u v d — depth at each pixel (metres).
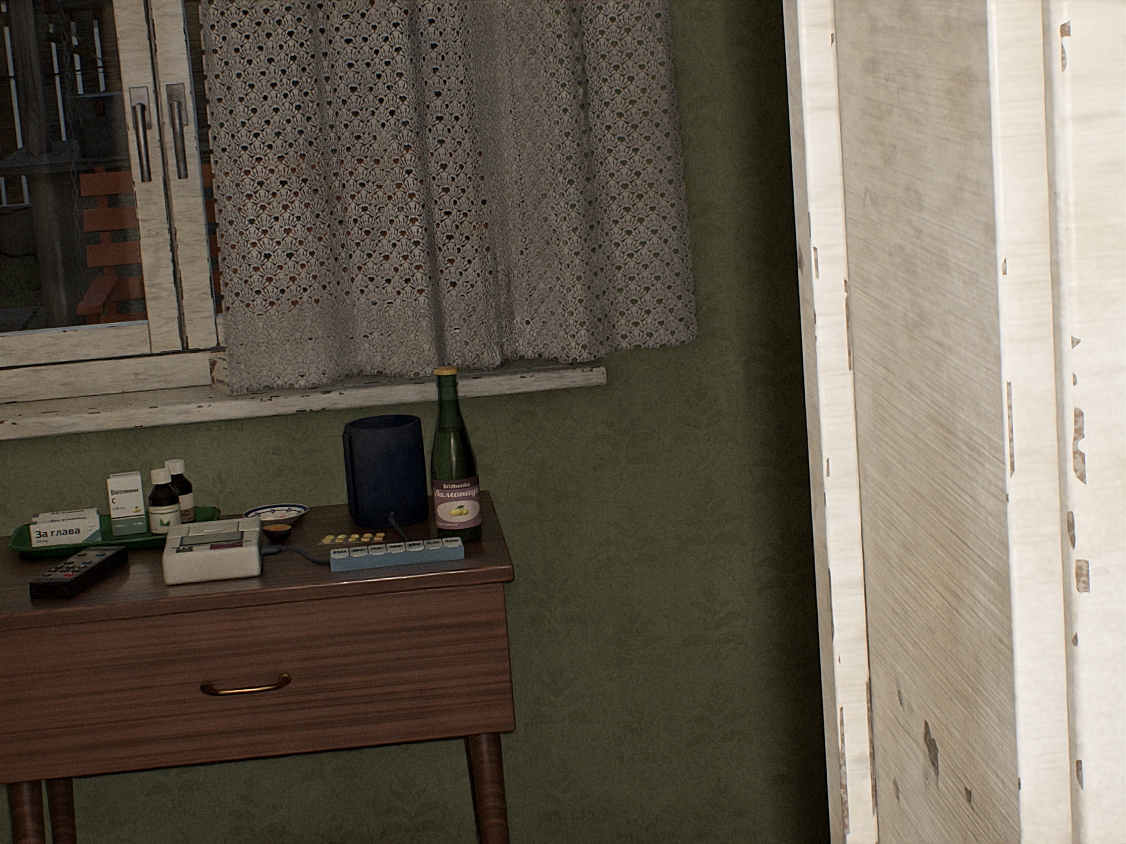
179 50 3.440
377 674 3.046
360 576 3.021
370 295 3.316
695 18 3.403
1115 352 0.601
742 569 3.557
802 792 3.630
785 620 3.578
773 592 3.568
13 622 2.976
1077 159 0.591
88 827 3.532
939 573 0.703
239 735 3.043
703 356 3.493
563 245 3.283
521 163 3.313
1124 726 0.620
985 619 0.655
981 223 0.621
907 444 0.729
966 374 0.651
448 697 3.060
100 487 3.442
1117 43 0.587
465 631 3.047
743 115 3.434
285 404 3.406
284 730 3.047
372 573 3.031
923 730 0.743
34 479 3.431
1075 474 0.607
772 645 3.583
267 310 3.542
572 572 3.533
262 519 3.290
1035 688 0.630
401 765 3.561
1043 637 0.628
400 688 3.052
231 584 3.030
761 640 3.580
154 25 3.430
